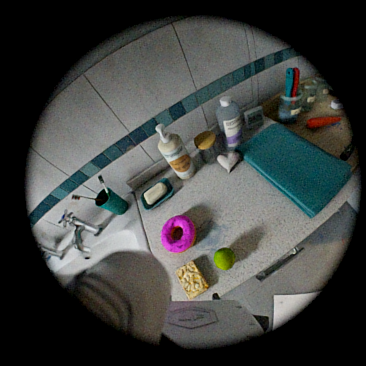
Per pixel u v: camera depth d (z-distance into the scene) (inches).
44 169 15.21
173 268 15.11
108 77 12.83
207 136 18.75
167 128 19.48
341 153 16.57
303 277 33.79
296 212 13.97
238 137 19.31
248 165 18.81
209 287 13.09
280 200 15.16
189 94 17.66
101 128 15.75
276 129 19.16
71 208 20.67
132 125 17.17
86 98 13.11
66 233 23.40
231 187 17.95
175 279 14.44
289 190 14.50
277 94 23.37
